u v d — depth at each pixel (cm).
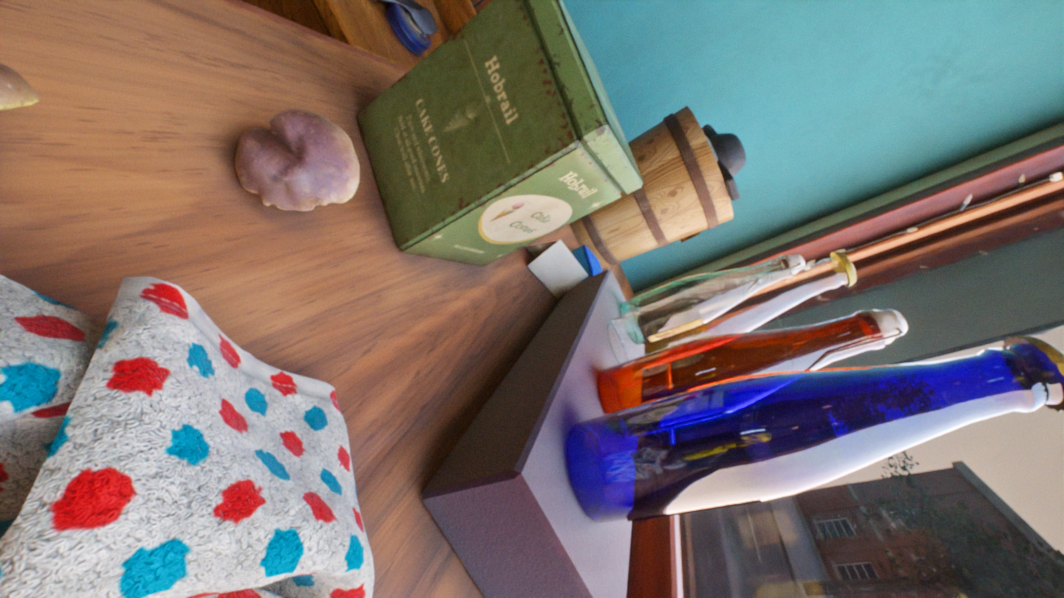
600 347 39.7
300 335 19.9
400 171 28.5
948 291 88.9
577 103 22.7
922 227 79.2
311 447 15.5
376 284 25.8
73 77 15.7
